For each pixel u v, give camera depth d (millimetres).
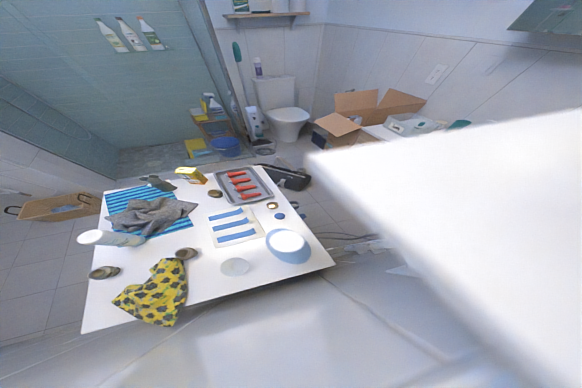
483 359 100
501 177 93
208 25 821
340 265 685
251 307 366
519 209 79
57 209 1432
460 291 59
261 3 1228
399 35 1029
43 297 1062
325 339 165
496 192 87
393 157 107
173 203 579
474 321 61
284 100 1876
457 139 119
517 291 58
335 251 1221
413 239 71
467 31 802
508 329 52
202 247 481
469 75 867
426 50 958
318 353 146
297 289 430
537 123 131
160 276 382
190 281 424
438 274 64
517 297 57
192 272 438
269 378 131
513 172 96
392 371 108
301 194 1581
